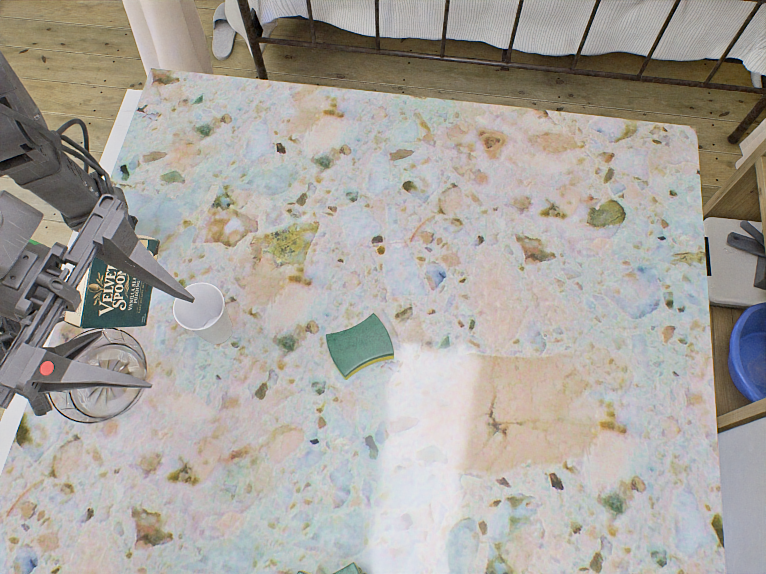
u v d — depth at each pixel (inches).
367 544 32.17
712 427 34.39
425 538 32.26
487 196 40.34
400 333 36.70
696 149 41.67
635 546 32.02
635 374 35.61
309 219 39.77
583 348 36.25
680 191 40.38
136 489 33.33
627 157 41.45
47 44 89.75
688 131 42.25
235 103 43.48
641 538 32.17
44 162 27.31
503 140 42.06
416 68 87.40
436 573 31.61
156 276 18.29
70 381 16.49
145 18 56.73
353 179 40.93
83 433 34.53
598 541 32.13
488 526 32.47
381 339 35.43
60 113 84.86
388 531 32.41
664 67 87.17
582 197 40.26
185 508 32.93
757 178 60.54
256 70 87.51
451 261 38.52
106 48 89.34
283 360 36.10
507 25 72.71
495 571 31.62
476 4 69.72
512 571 31.61
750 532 42.14
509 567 31.69
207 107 43.36
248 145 42.06
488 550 32.01
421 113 43.01
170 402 35.18
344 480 33.44
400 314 37.17
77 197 31.66
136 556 32.02
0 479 33.58
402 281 38.02
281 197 40.43
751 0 62.18
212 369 35.92
